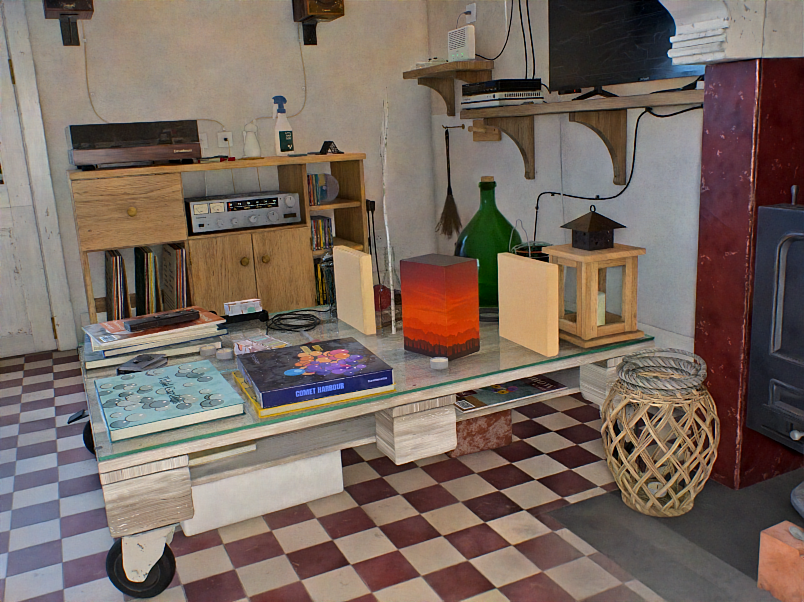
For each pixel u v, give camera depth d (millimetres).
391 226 3527
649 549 1396
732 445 1581
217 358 1696
